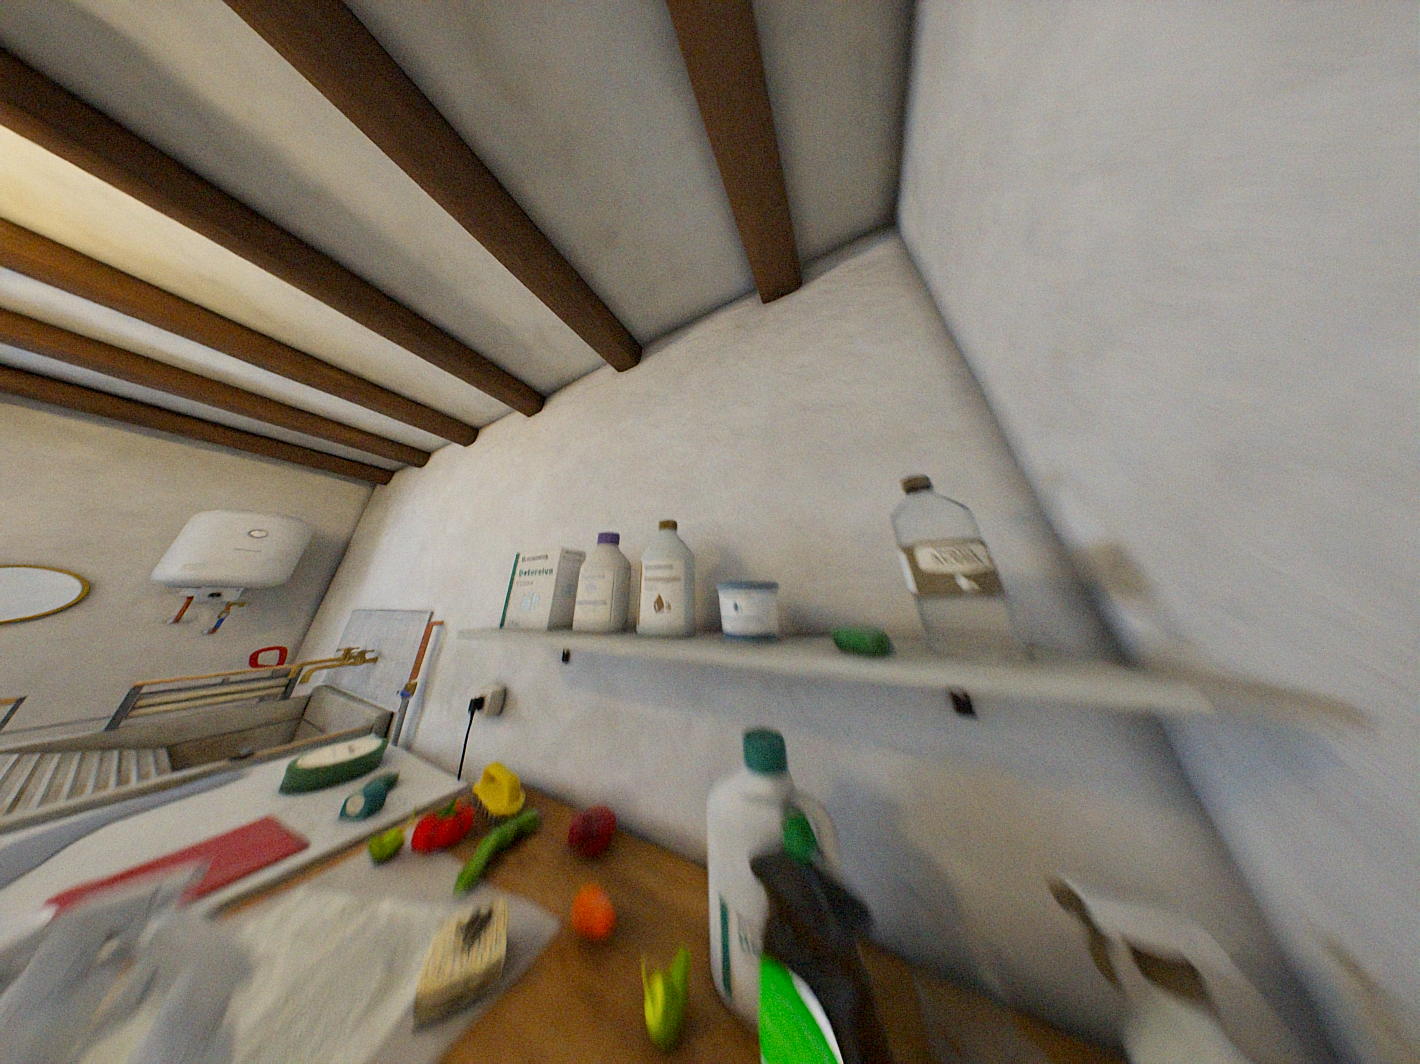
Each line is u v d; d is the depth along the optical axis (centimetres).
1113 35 23.3
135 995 18.0
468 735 75.9
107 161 57.0
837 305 73.5
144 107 56.5
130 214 72.0
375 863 47.2
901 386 59.0
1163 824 30.6
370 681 121.1
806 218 73.6
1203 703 19.8
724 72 47.9
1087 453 33.9
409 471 197.0
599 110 57.2
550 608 63.9
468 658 96.4
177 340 106.4
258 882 45.4
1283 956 26.0
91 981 20.6
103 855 50.4
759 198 63.1
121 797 66.6
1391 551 16.4
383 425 158.3
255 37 49.6
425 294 91.1
